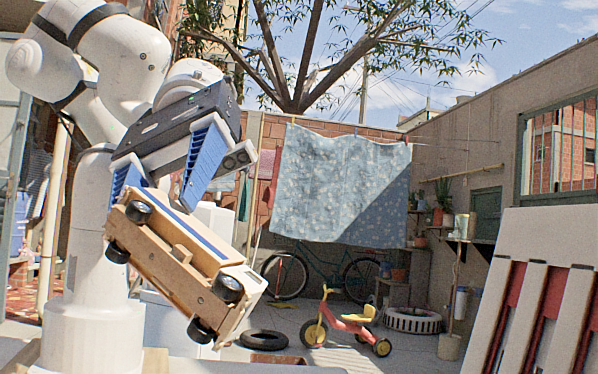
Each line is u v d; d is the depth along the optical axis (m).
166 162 0.413
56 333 0.478
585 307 0.379
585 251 0.400
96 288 0.504
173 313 1.922
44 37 0.551
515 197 3.413
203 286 0.265
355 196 4.095
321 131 5.894
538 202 3.140
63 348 0.474
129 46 0.520
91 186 0.508
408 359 3.255
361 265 5.850
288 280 5.710
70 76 0.599
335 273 5.482
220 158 0.377
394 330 4.230
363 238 4.083
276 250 5.714
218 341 0.261
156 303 1.961
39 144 5.264
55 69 0.567
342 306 5.383
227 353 2.986
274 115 5.828
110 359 0.491
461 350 3.629
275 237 5.304
